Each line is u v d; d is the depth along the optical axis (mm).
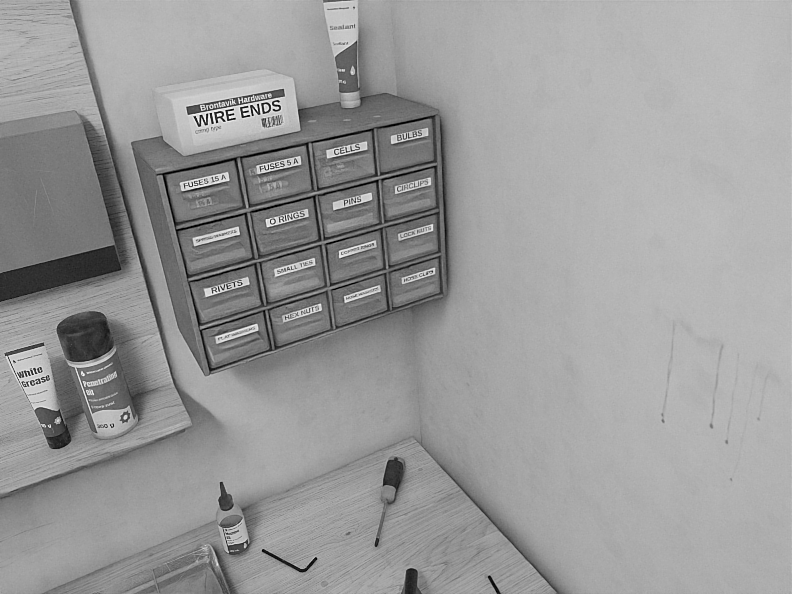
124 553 1204
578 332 878
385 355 1317
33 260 899
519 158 882
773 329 625
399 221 1019
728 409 698
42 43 840
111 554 1192
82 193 884
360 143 933
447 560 1147
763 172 590
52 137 830
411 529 1212
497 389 1104
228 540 1166
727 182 623
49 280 924
